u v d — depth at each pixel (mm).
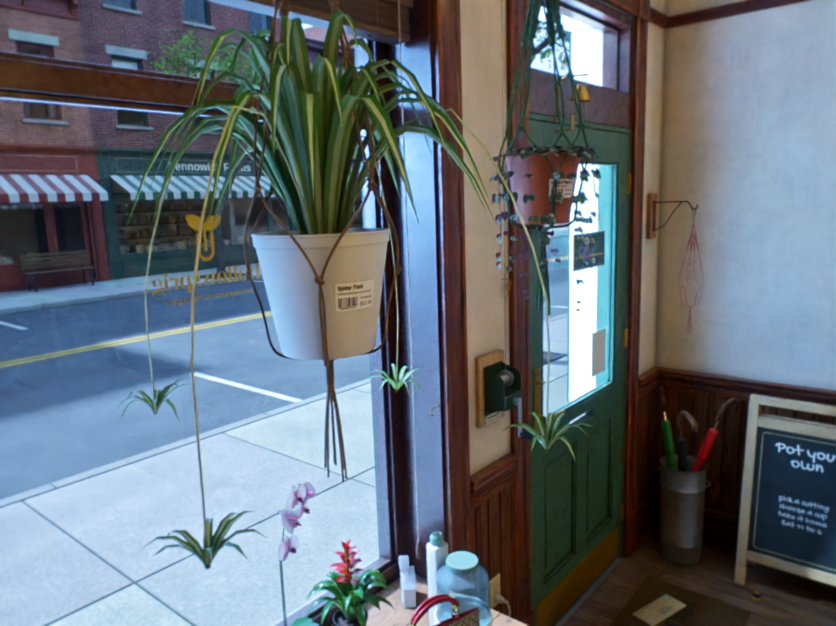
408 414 2080
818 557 2809
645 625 2743
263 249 667
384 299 2004
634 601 2907
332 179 661
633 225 2995
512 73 2099
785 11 2808
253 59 680
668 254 3292
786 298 2977
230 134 546
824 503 2785
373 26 1704
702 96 3075
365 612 1853
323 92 627
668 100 3177
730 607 2840
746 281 3075
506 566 2356
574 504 2811
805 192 2864
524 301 2287
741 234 3058
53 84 1227
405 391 2073
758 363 3097
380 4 1723
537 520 2545
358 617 1720
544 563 2660
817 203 2841
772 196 2950
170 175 746
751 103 2946
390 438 2083
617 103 2790
